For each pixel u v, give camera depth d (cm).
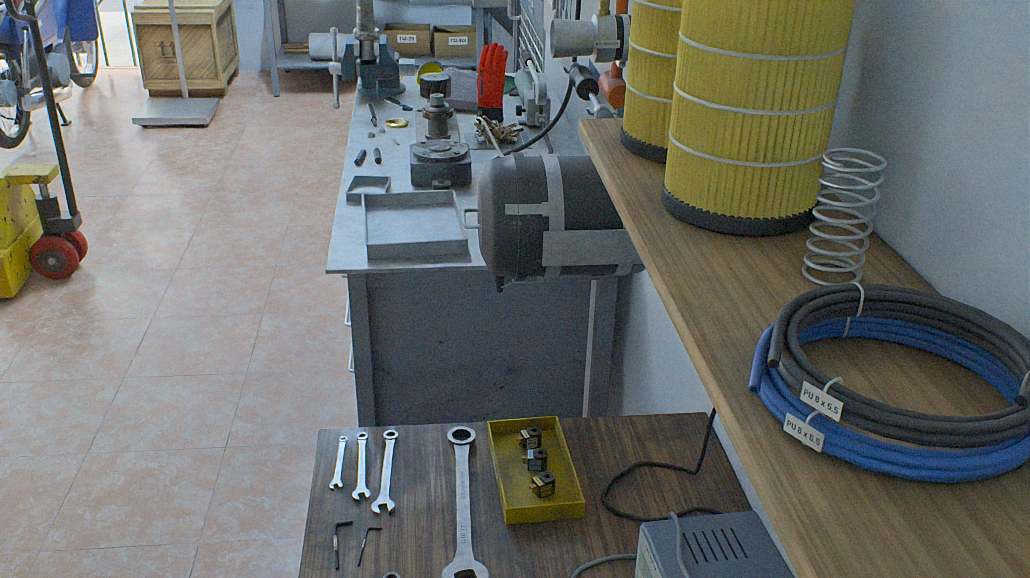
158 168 474.4
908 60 84.6
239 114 555.0
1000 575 51.0
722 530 110.6
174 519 247.7
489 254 151.0
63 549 237.3
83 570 231.1
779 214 89.2
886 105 88.8
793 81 82.5
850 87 96.1
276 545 239.9
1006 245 71.2
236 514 249.8
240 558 235.6
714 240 88.8
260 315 344.2
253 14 624.1
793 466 59.0
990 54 72.4
